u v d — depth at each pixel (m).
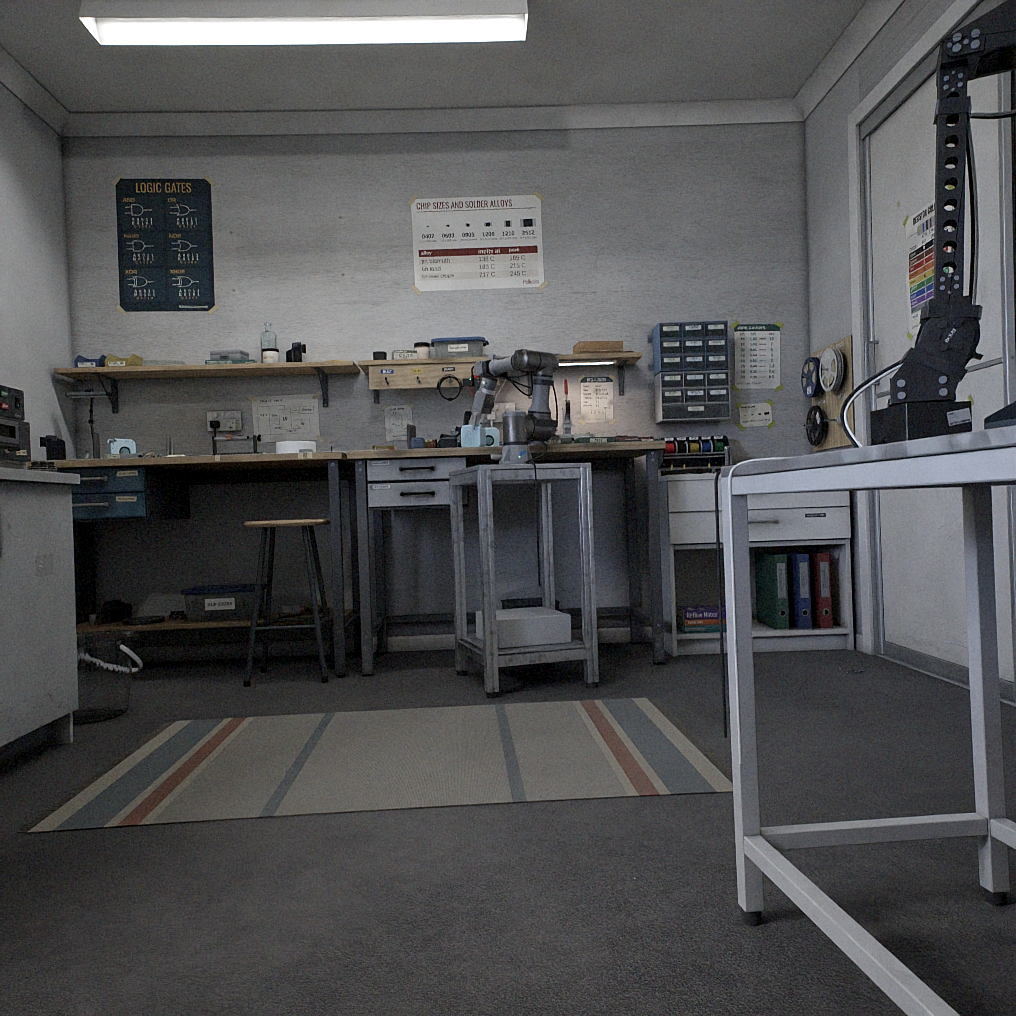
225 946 1.288
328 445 3.918
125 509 3.308
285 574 3.913
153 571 3.898
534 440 3.193
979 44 1.096
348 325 3.920
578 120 3.932
